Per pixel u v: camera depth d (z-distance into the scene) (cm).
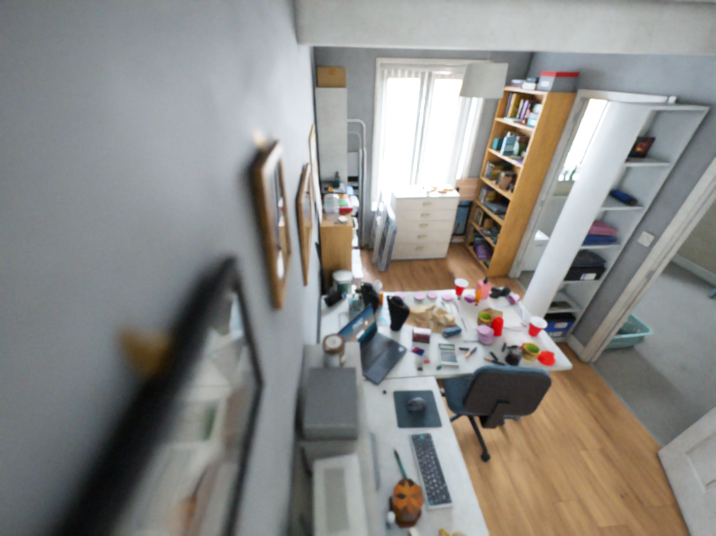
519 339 189.8
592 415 224.6
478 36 136.8
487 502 178.3
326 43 133.4
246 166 46.1
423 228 374.1
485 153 373.8
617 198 218.2
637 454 202.2
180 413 21.4
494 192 372.3
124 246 18.6
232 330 33.1
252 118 50.7
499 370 147.6
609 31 140.1
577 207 218.0
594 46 143.0
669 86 191.1
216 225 33.4
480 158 376.9
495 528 168.3
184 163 26.6
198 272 28.5
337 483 75.7
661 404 233.0
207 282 30.5
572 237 223.5
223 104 37.0
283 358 71.5
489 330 184.6
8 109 12.1
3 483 11.5
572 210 222.6
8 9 12.3
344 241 257.1
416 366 171.4
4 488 11.5
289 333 82.0
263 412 51.0
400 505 107.5
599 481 188.5
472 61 315.0
